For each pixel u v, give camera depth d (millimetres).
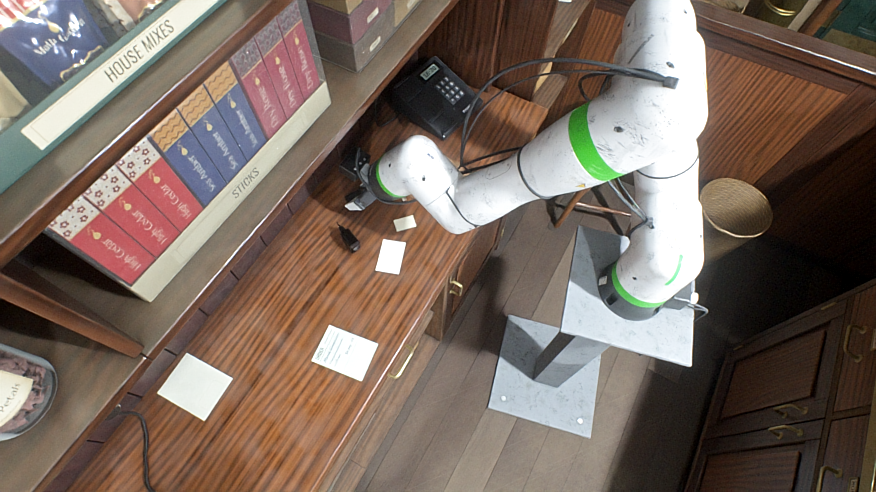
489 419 1866
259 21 525
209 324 1116
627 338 1087
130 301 652
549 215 2290
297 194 1218
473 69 1396
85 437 585
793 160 1819
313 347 1088
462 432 1845
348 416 1019
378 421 1762
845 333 1266
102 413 592
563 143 716
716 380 1927
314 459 981
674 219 939
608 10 1734
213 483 962
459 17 1275
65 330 634
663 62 628
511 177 822
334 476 1401
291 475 967
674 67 622
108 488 959
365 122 1365
